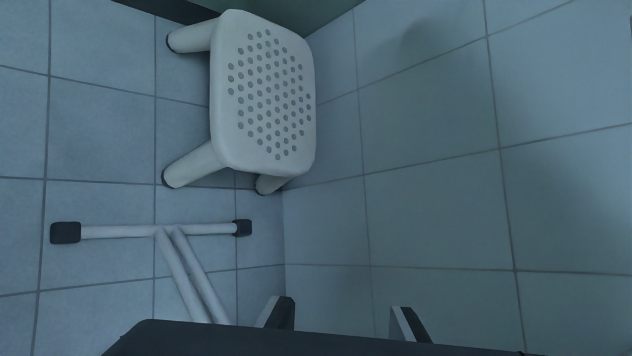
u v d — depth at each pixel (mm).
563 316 612
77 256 786
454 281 740
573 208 610
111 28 891
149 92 926
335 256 965
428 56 810
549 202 634
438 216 771
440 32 794
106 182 839
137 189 877
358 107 940
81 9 858
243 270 1018
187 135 971
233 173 1039
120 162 862
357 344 87
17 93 764
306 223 1049
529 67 668
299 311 1048
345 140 964
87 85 842
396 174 848
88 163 822
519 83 678
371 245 886
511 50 691
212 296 754
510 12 697
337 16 1002
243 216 1040
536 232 645
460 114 751
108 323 805
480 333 700
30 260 739
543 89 651
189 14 963
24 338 722
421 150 807
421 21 828
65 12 837
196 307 717
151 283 868
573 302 604
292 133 898
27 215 745
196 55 1019
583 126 608
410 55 842
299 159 901
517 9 689
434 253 773
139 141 895
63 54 822
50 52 808
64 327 758
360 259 907
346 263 937
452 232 748
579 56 618
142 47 931
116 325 814
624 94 577
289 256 1092
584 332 593
